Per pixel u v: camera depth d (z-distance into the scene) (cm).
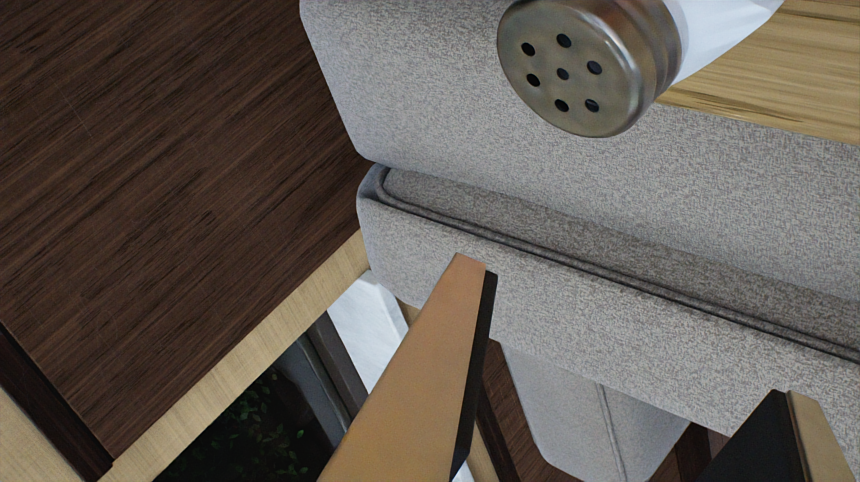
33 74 84.1
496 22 52.2
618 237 55.0
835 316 47.5
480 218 60.5
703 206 49.4
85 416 98.1
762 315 49.7
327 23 60.1
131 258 96.6
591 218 55.9
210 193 101.2
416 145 62.3
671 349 52.1
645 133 48.5
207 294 104.8
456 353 10.8
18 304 89.3
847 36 29.6
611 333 54.6
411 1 55.9
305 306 116.9
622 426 115.2
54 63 85.2
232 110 100.2
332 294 119.7
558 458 125.8
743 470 12.6
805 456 11.8
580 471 124.3
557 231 57.1
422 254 62.6
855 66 30.1
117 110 90.8
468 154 59.3
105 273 94.9
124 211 94.5
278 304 112.7
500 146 56.7
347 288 121.3
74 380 95.9
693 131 46.4
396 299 128.7
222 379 110.7
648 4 22.6
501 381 151.5
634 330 53.3
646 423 117.6
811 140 42.5
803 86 31.8
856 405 45.9
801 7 29.9
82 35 86.3
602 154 51.6
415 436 9.6
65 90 86.6
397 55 57.2
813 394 47.3
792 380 47.7
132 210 95.1
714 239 50.5
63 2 84.2
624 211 53.6
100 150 90.8
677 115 46.4
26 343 91.0
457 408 10.1
